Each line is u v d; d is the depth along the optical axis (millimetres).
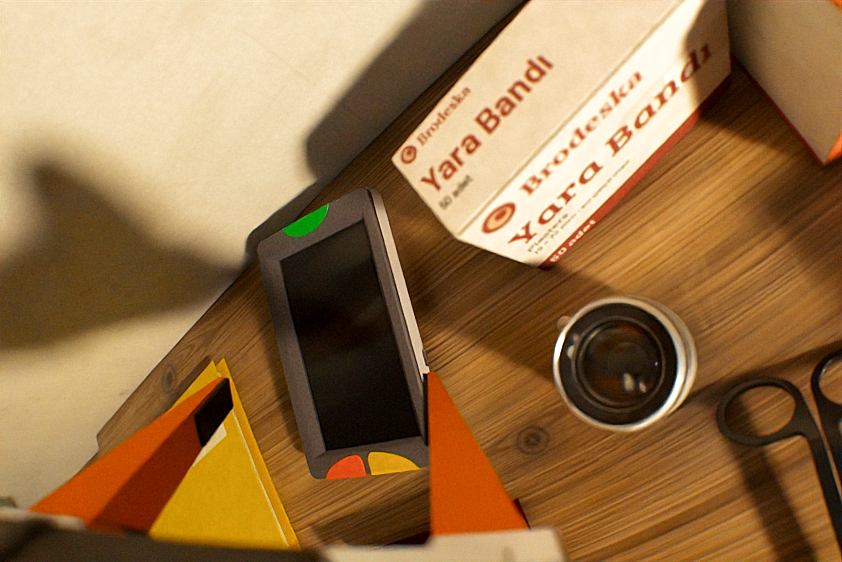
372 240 246
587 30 136
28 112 178
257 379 327
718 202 183
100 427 467
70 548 53
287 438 304
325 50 226
